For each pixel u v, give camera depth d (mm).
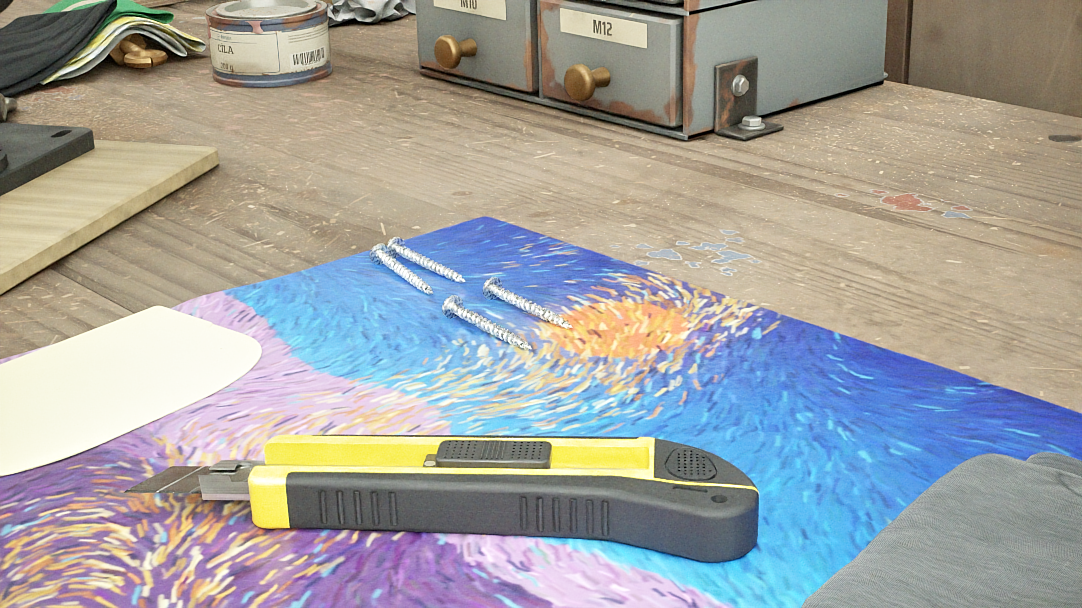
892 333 631
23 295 694
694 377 591
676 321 644
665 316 649
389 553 476
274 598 454
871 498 500
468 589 456
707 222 767
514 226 762
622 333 633
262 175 859
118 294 694
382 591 456
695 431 549
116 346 630
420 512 482
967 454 527
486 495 477
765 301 667
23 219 758
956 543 433
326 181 845
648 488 472
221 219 789
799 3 934
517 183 835
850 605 398
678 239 744
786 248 729
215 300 675
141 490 498
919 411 559
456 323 648
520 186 829
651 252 728
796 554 470
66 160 849
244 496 492
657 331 634
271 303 674
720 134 908
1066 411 556
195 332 641
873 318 646
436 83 1051
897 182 818
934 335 628
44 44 1109
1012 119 927
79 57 1080
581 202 801
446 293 680
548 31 955
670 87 890
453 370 603
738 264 710
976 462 477
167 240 760
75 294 693
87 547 484
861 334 631
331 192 827
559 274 699
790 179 829
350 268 713
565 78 919
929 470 517
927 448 532
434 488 479
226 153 902
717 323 641
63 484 524
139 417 567
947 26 1024
